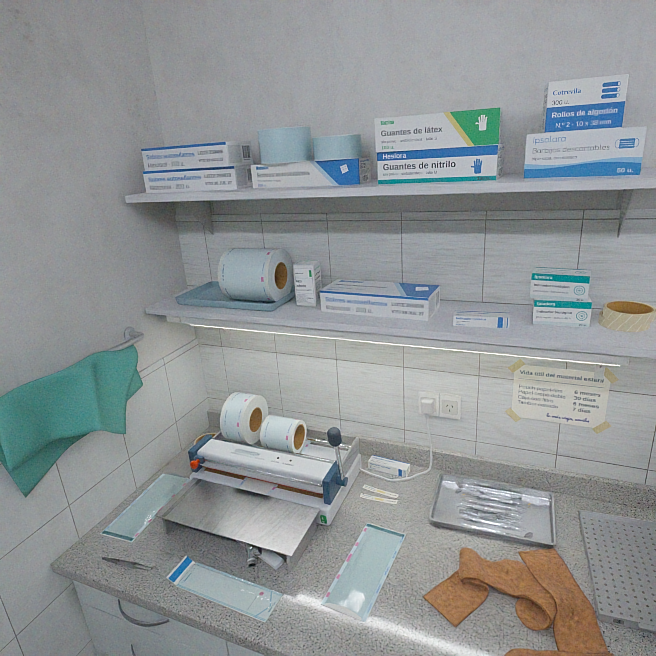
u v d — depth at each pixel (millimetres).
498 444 1309
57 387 1066
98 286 1235
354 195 1011
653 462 1165
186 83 1315
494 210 1120
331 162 1077
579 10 937
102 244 1237
